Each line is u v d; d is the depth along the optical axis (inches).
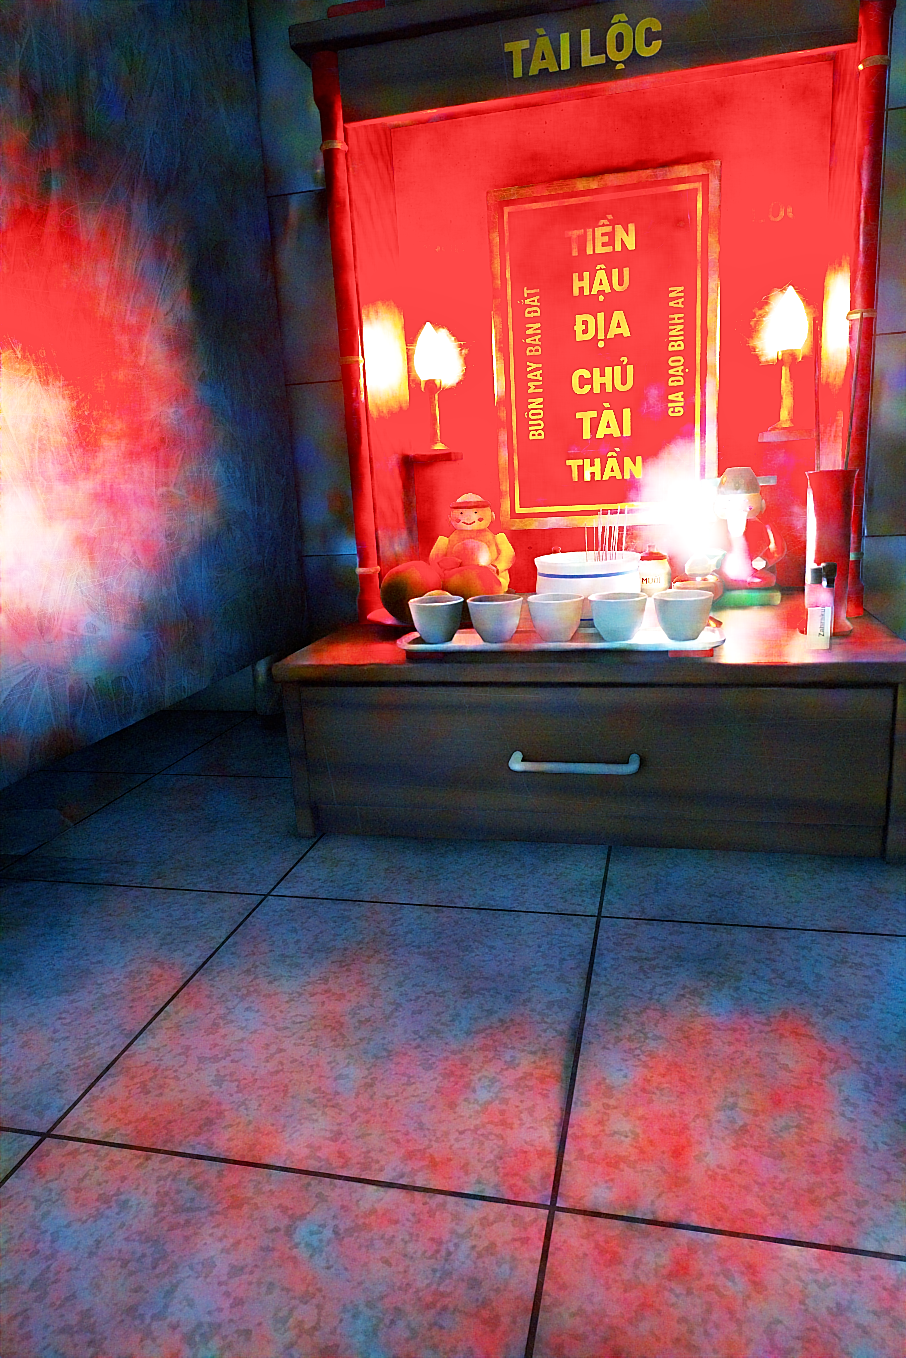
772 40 32.63
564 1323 15.22
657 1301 15.52
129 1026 24.31
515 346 45.56
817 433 32.18
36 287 30.32
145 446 36.61
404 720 33.77
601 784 32.57
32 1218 18.07
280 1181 18.65
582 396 45.41
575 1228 17.09
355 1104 20.80
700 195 41.92
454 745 33.55
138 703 36.18
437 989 25.20
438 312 46.49
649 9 33.28
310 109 46.64
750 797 31.40
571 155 43.20
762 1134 19.17
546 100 42.46
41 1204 18.42
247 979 26.26
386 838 35.78
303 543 52.81
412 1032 23.34
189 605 39.97
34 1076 22.46
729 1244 16.56
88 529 33.05
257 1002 25.08
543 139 43.31
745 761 31.12
